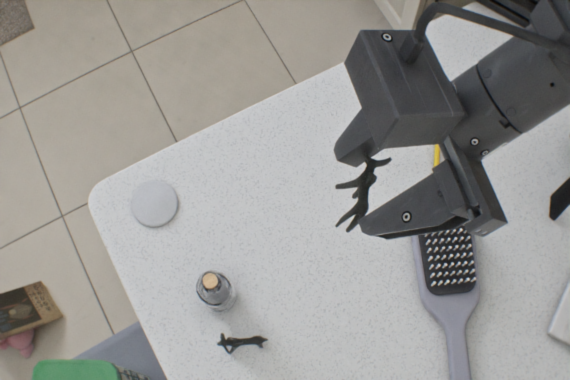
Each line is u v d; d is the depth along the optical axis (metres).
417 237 0.800
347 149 0.512
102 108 1.705
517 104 0.416
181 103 1.708
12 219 1.606
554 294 0.791
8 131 1.686
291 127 0.865
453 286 0.776
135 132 1.682
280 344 0.775
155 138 1.676
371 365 0.766
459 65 0.896
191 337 0.777
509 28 0.369
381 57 0.389
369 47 0.391
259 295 0.794
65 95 1.719
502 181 0.840
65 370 0.787
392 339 0.776
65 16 1.802
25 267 1.566
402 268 0.804
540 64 0.402
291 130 0.864
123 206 0.831
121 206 0.831
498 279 0.799
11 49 1.769
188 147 0.857
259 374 0.763
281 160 0.850
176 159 0.851
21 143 1.674
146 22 1.790
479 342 0.773
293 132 0.863
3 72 1.745
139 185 0.840
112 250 0.812
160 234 0.819
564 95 0.408
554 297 0.790
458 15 0.362
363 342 0.775
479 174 0.445
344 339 0.777
